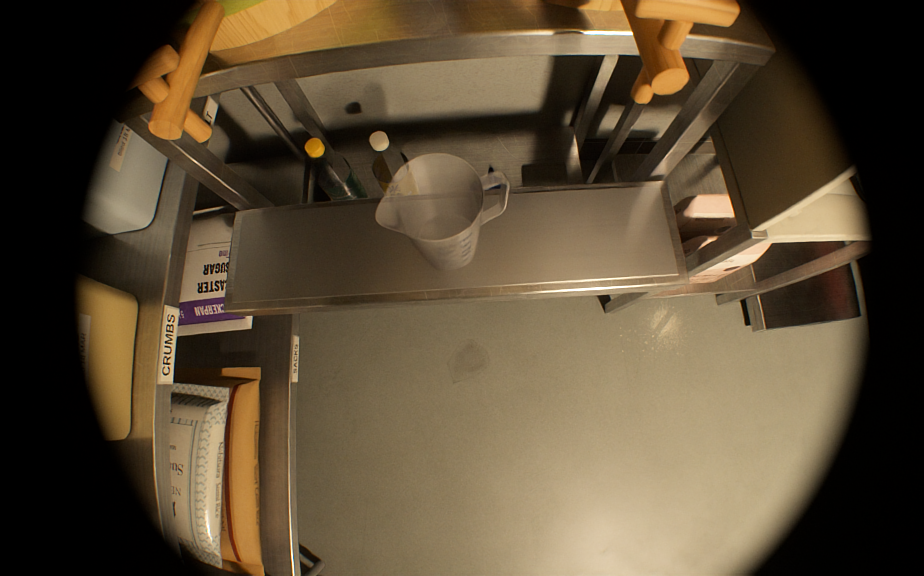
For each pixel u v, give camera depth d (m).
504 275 0.535
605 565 0.870
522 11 0.307
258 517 0.727
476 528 0.906
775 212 0.390
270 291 0.540
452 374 1.007
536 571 0.873
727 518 0.882
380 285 0.537
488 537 0.899
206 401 0.700
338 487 0.939
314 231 0.562
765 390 0.966
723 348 1.001
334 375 1.015
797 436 0.926
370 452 0.961
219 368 0.806
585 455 0.944
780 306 0.946
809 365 0.976
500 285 0.532
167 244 0.501
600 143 1.071
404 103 0.866
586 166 1.158
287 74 0.323
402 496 0.931
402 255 0.548
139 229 0.510
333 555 0.893
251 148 0.973
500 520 0.910
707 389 0.974
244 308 0.538
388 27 0.306
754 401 0.960
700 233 0.780
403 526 0.911
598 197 0.563
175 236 0.509
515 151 0.951
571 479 0.930
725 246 0.493
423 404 0.990
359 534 0.907
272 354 0.855
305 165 0.985
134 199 0.466
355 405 0.993
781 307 0.945
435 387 1.000
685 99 0.877
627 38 0.306
